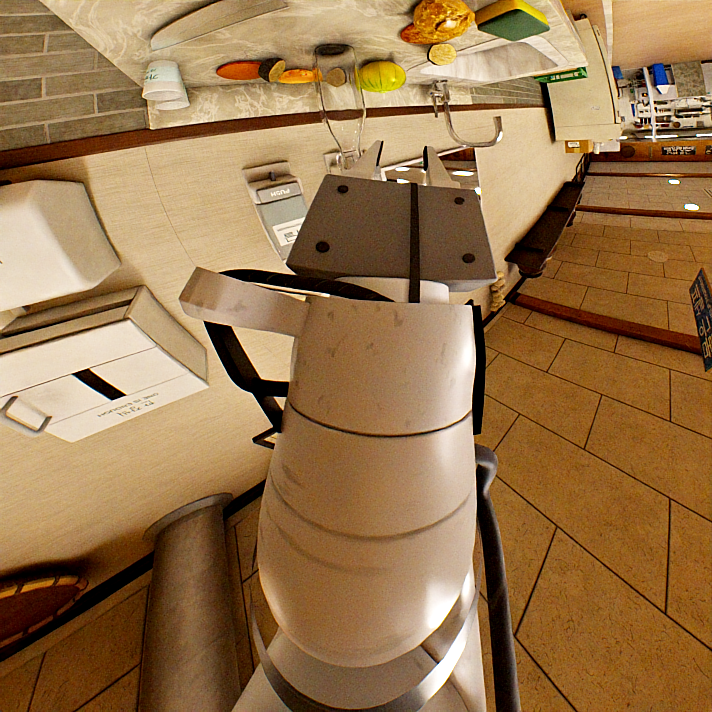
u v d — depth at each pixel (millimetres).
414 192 130
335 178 133
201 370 188
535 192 1552
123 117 252
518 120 1337
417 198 125
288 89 462
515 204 1282
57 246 106
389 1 200
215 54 234
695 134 4698
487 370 703
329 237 97
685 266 918
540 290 1313
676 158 3137
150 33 135
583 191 3099
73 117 186
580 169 3386
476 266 91
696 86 2544
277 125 457
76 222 151
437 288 78
